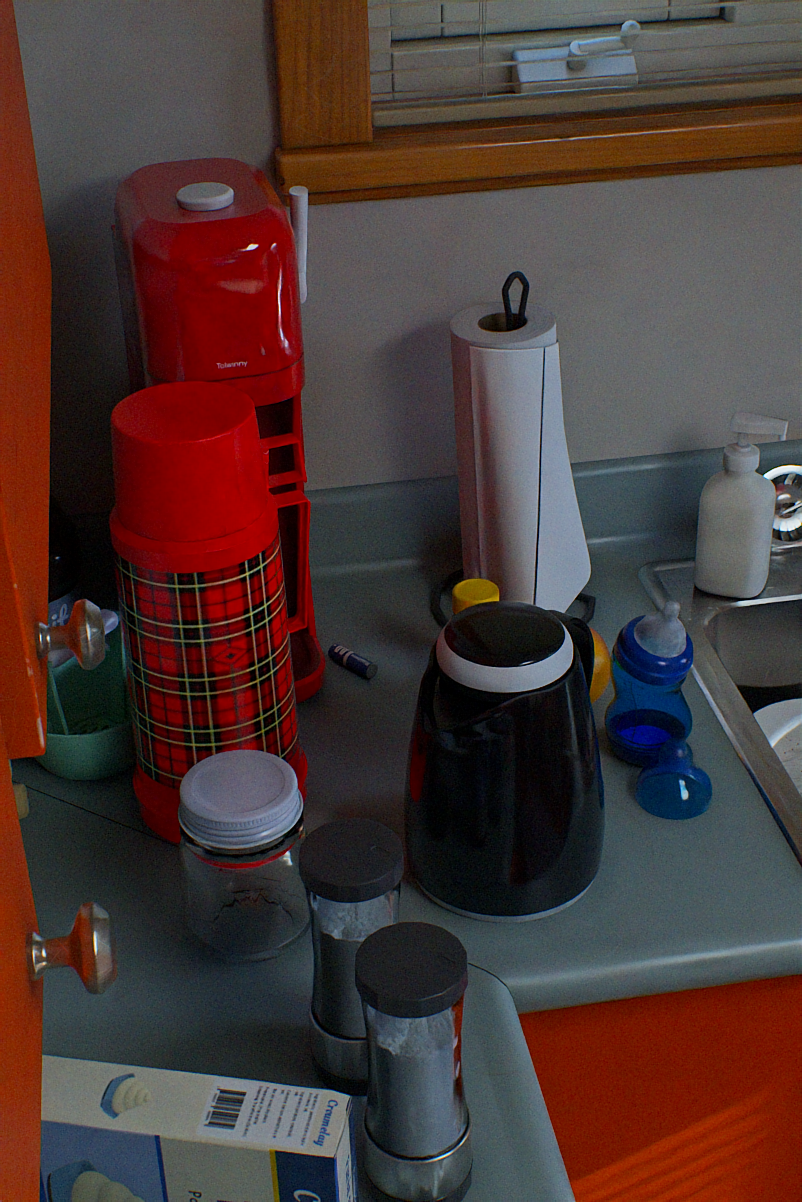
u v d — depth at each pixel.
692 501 1.708
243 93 1.448
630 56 1.574
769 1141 1.394
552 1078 1.314
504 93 1.589
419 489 1.651
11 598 0.641
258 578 1.239
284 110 1.442
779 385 1.678
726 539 1.585
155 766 1.314
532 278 1.577
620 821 1.347
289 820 1.179
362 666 1.521
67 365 1.546
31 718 0.670
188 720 1.275
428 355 1.599
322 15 1.408
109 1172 0.944
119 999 1.198
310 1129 0.920
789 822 1.334
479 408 1.470
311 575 1.674
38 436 0.834
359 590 1.654
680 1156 1.385
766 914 1.253
